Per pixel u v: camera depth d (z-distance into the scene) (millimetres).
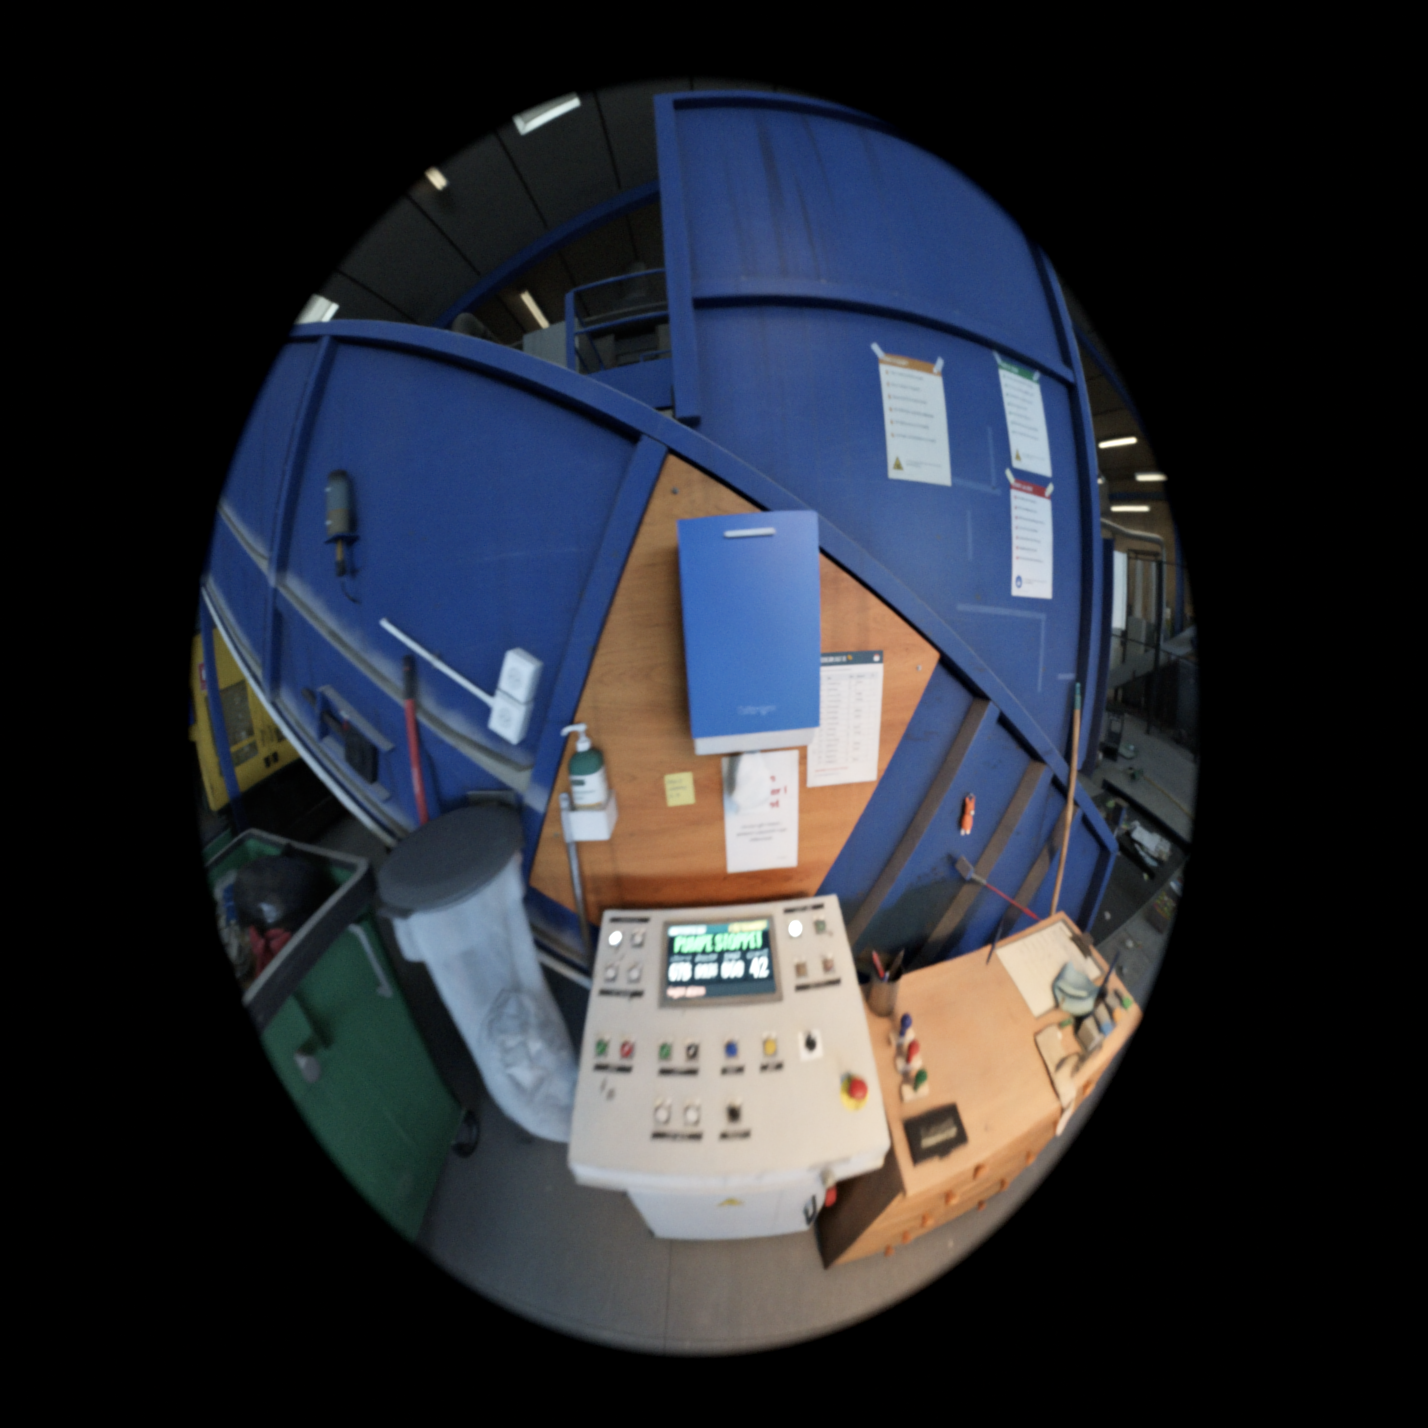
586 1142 493
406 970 1853
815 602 622
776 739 701
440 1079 917
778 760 931
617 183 3037
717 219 640
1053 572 809
